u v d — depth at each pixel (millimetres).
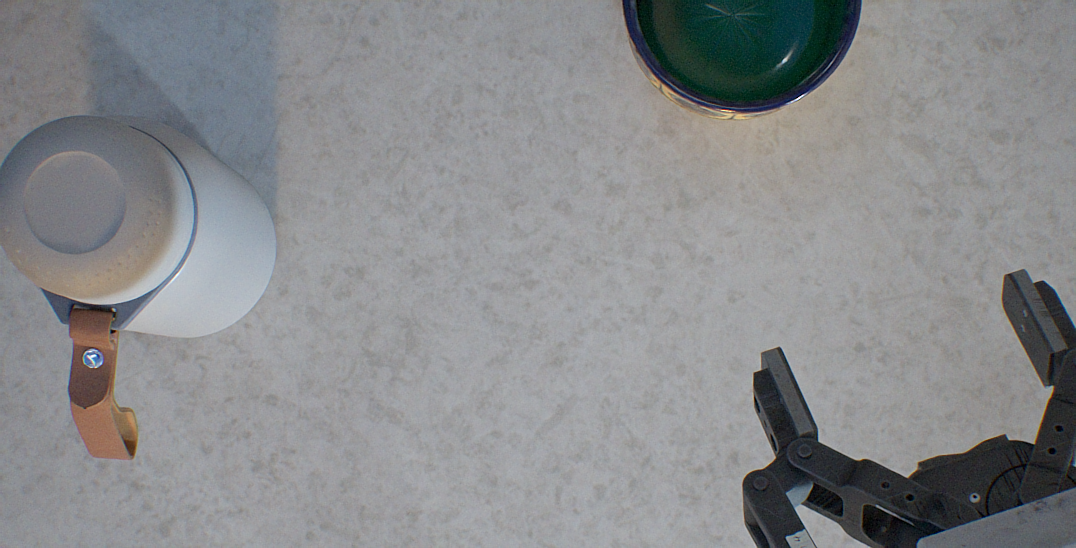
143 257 717
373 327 936
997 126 940
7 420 934
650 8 922
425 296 937
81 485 933
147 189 714
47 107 940
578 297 937
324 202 938
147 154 718
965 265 938
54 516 933
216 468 934
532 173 939
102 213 712
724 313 937
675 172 939
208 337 936
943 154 939
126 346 936
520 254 938
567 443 934
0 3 942
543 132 940
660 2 924
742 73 923
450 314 936
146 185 714
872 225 938
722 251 938
